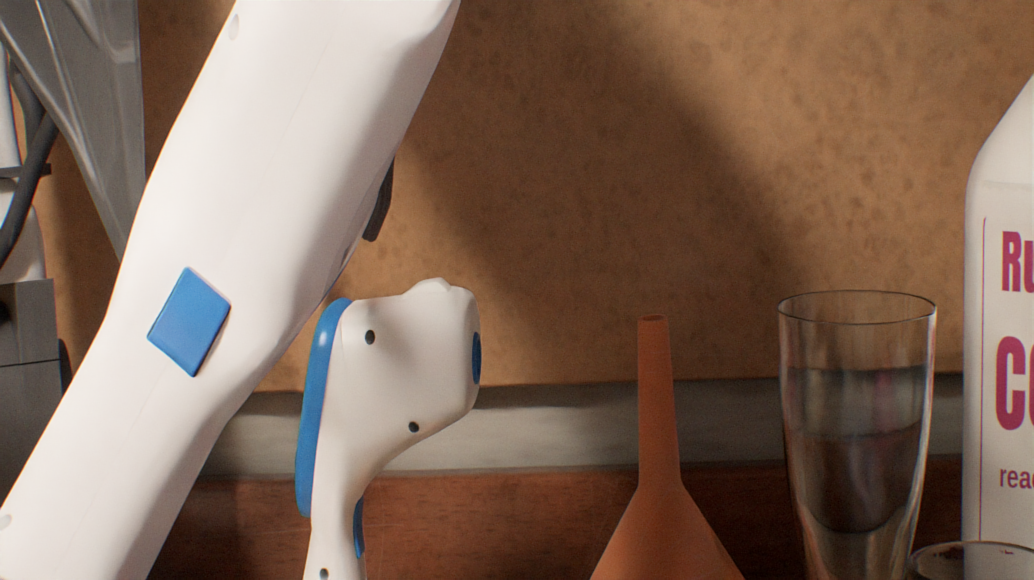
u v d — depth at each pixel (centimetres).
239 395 42.3
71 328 96.6
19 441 76.9
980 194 85.8
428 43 42.2
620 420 98.6
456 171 95.8
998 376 85.8
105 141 44.7
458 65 95.2
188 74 95.2
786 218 96.0
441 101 95.4
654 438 85.1
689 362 96.8
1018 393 85.4
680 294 96.4
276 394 98.5
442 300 79.6
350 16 41.5
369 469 80.6
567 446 98.8
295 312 43.3
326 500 80.7
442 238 96.1
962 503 89.6
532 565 97.5
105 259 96.2
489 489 97.1
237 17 42.7
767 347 96.7
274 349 43.0
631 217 96.0
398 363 79.3
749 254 96.2
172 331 41.6
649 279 96.3
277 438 98.7
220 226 42.7
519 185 95.8
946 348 96.7
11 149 77.4
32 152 76.0
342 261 44.3
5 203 77.0
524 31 95.0
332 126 42.2
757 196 95.9
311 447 80.4
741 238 96.1
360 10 41.5
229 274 42.7
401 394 79.5
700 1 94.8
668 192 95.9
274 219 42.7
